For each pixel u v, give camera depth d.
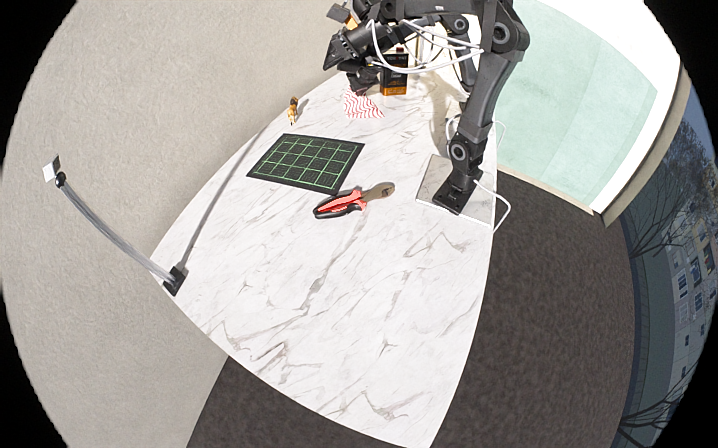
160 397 0.540
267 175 0.600
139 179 0.421
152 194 0.480
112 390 0.297
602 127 0.917
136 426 0.346
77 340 0.207
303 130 0.721
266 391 0.943
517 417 0.749
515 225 1.434
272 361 0.346
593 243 1.284
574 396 0.700
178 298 0.408
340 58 0.477
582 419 0.567
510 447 0.644
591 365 0.776
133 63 0.246
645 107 0.455
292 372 0.336
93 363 0.250
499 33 0.210
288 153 0.649
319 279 0.433
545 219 1.448
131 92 0.289
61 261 0.187
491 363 0.963
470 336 0.354
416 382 0.320
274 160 0.635
